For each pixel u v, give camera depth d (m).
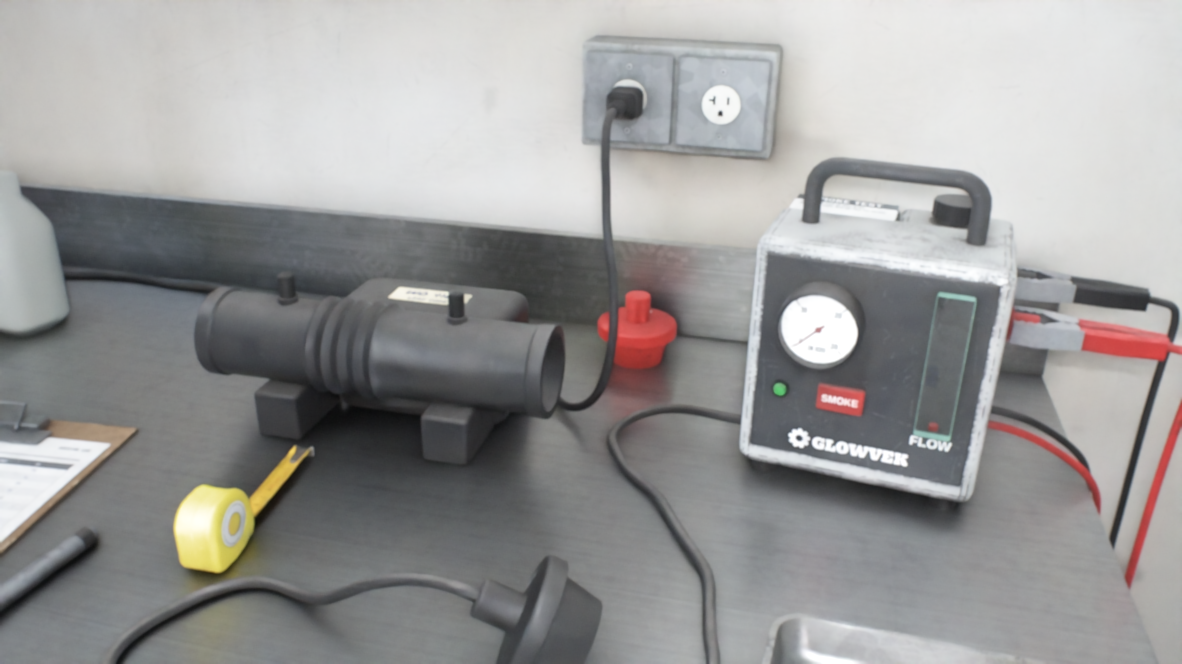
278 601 0.625
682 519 0.719
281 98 1.064
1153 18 0.835
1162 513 1.011
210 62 1.068
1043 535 0.706
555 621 0.534
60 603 0.617
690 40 0.928
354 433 0.825
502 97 1.005
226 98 1.080
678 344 1.004
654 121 0.915
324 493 0.741
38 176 1.184
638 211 1.019
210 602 0.622
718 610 0.626
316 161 1.085
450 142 1.038
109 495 0.731
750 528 0.710
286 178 1.102
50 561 0.638
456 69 1.005
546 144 1.014
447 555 0.674
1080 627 0.614
